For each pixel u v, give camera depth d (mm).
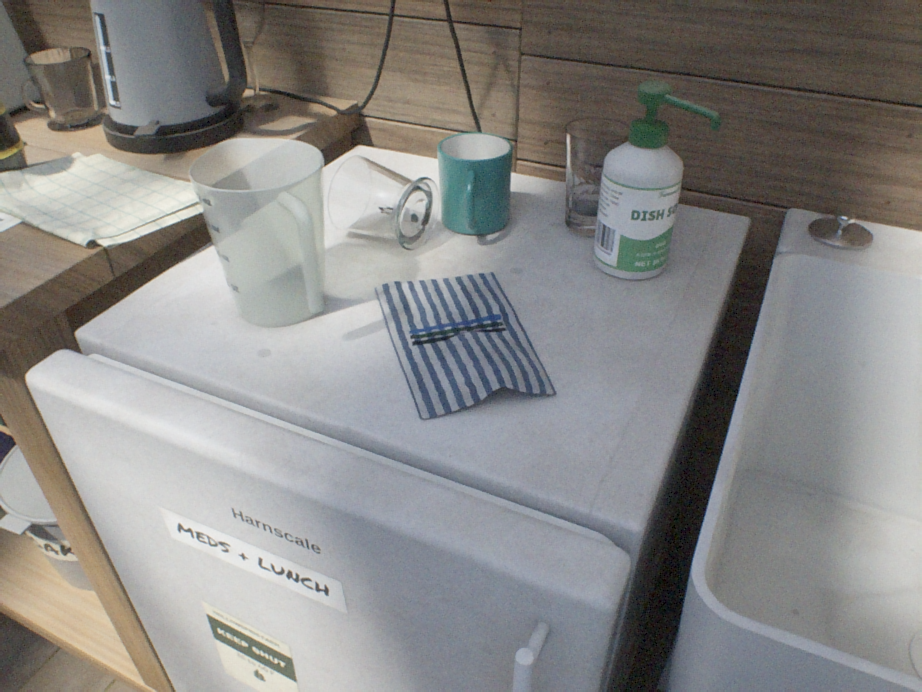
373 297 728
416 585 542
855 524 870
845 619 769
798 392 853
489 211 810
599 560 480
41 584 1228
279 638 713
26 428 741
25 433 750
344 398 606
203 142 922
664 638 1354
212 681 883
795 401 860
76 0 1196
